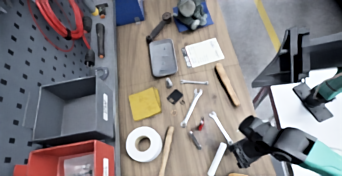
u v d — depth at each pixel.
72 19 0.645
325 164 0.371
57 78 0.508
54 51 0.518
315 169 0.388
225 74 0.894
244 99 0.875
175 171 0.793
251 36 2.088
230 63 0.957
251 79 1.893
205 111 0.877
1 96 0.347
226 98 0.888
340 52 0.291
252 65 1.951
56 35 0.540
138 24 1.140
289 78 0.337
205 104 0.890
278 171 1.325
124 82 0.994
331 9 2.084
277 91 0.853
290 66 0.333
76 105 0.503
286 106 0.822
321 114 0.781
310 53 0.312
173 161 0.810
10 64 0.378
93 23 0.788
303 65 0.313
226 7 2.295
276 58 0.344
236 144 0.562
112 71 0.681
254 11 2.216
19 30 0.417
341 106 0.793
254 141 0.488
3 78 0.358
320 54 0.305
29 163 0.372
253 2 2.269
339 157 0.373
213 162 0.786
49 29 0.515
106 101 0.454
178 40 1.054
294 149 0.395
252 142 0.527
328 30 1.991
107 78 0.673
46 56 0.482
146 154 0.783
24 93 0.396
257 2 2.261
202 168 0.784
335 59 0.299
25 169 0.362
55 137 0.385
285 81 0.341
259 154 0.514
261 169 0.755
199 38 1.041
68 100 0.512
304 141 0.400
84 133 0.388
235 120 0.843
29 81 0.414
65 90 0.469
